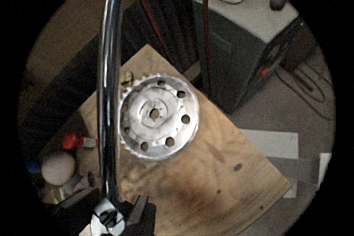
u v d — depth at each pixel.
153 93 0.446
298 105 1.132
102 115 0.068
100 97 0.067
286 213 0.949
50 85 0.525
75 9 0.307
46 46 0.321
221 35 0.523
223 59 0.643
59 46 0.349
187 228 0.354
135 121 0.436
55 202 0.472
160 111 0.435
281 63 1.211
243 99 0.921
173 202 0.381
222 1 0.432
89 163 0.475
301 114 1.108
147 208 0.083
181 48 0.907
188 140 0.400
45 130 0.641
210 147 0.395
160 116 0.435
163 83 0.483
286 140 1.083
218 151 0.388
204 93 1.367
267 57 0.501
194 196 0.373
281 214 0.959
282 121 1.137
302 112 1.110
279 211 0.970
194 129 0.403
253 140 1.149
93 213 0.078
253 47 0.434
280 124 1.135
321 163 0.399
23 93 0.350
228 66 0.652
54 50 0.346
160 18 0.636
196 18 0.566
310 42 0.812
